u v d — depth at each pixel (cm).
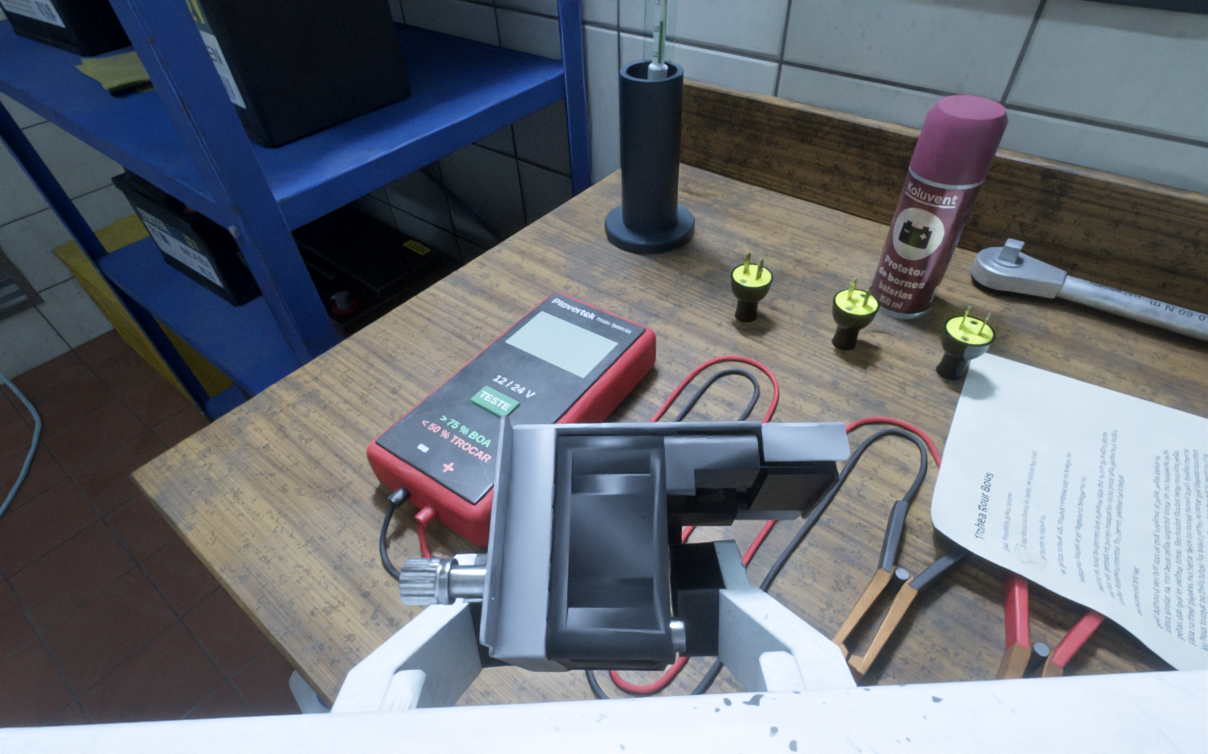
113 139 63.7
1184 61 43.1
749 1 59.0
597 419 42.7
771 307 52.8
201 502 40.8
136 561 138.7
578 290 55.6
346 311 79.1
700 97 65.8
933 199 43.9
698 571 12.5
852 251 58.2
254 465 42.9
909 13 51.5
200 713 115.4
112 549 141.1
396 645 11.1
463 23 84.0
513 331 45.7
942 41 51.2
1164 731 7.9
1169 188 46.5
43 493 153.2
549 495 11.1
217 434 45.1
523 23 77.6
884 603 34.2
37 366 187.3
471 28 83.6
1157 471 39.5
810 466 12.0
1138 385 44.8
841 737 8.1
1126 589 33.9
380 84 65.1
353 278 82.2
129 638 126.1
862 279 55.1
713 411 44.7
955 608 33.8
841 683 9.7
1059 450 40.9
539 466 11.4
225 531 39.2
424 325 53.0
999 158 51.7
